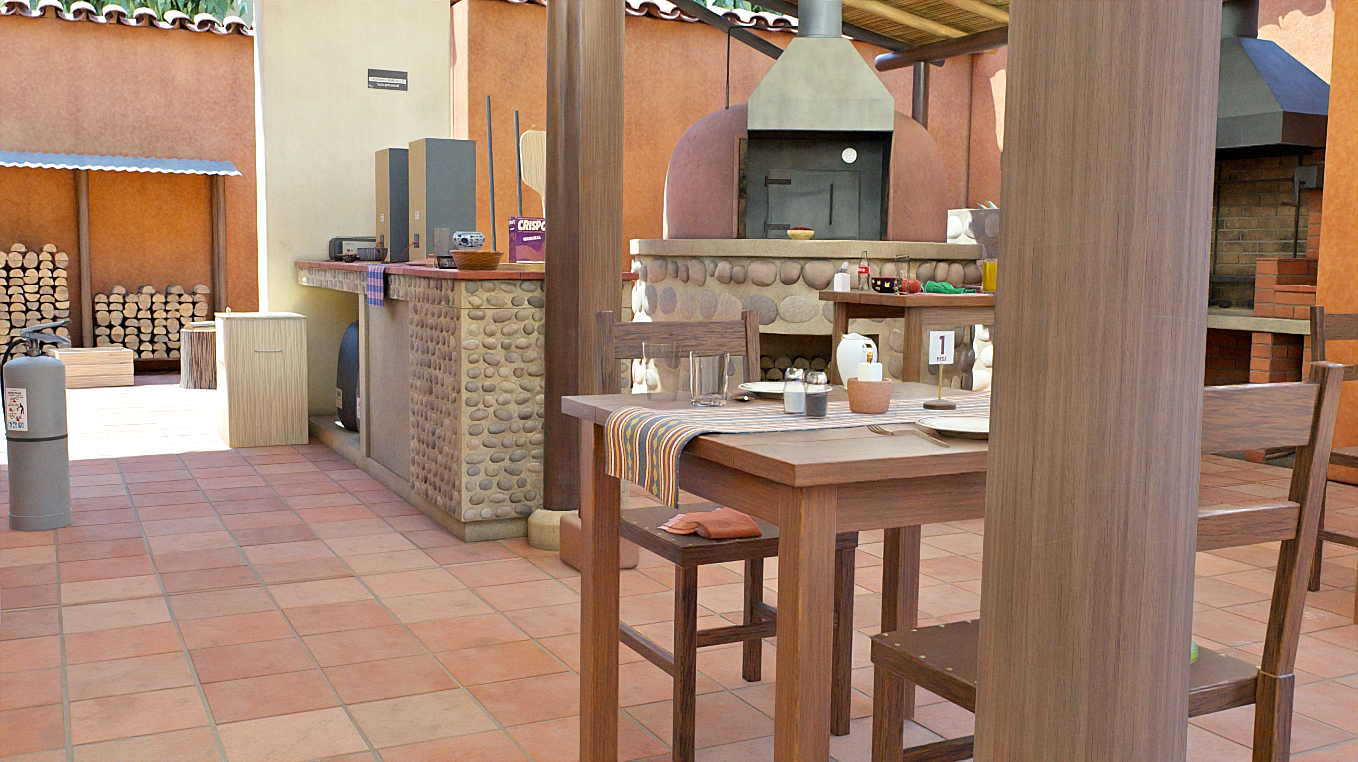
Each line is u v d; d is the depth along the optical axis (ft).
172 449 20.845
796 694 5.742
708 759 8.370
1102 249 2.487
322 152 22.943
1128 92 2.447
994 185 34.596
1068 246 2.510
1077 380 2.522
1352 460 12.405
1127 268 2.475
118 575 12.822
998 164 34.425
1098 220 2.484
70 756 8.286
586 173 12.979
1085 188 2.487
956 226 31.336
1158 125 2.455
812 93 21.991
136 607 11.694
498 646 10.698
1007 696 2.670
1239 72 21.591
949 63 34.911
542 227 17.090
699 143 25.309
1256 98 20.919
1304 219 22.313
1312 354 12.776
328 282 20.450
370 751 8.442
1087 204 2.488
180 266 33.910
